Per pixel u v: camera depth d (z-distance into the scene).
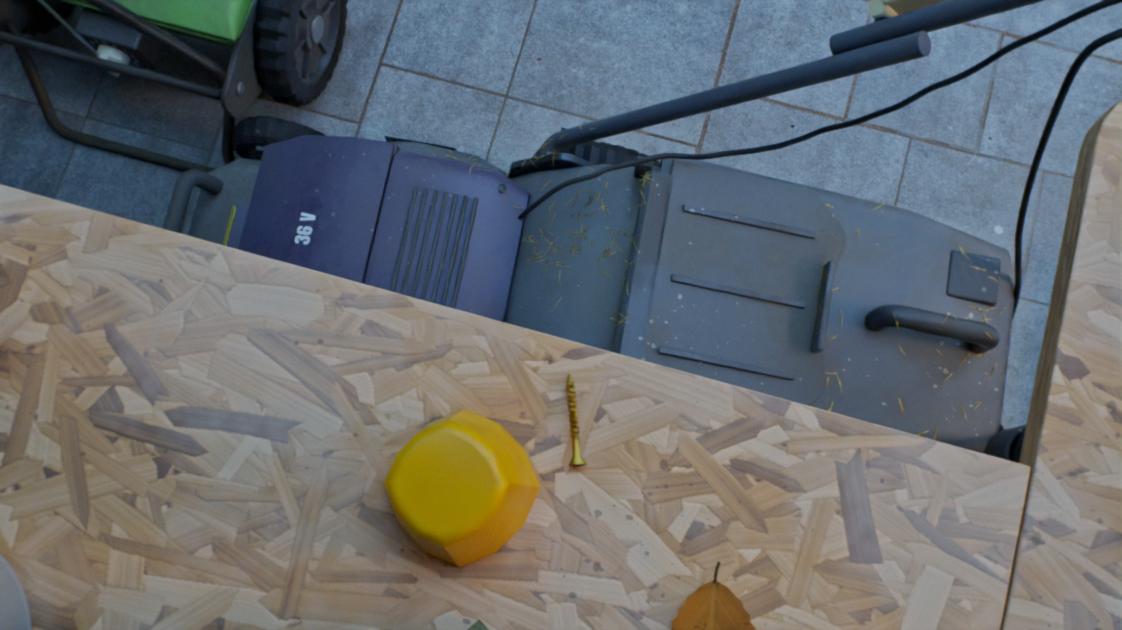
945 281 1.103
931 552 0.418
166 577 0.417
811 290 1.081
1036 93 1.483
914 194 1.454
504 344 0.436
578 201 1.143
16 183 1.463
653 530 0.420
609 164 1.255
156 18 1.257
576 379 0.432
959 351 1.092
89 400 0.432
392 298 0.440
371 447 0.427
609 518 0.421
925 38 0.857
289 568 0.417
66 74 1.496
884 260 1.099
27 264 0.444
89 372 0.434
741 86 0.999
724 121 1.477
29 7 1.390
